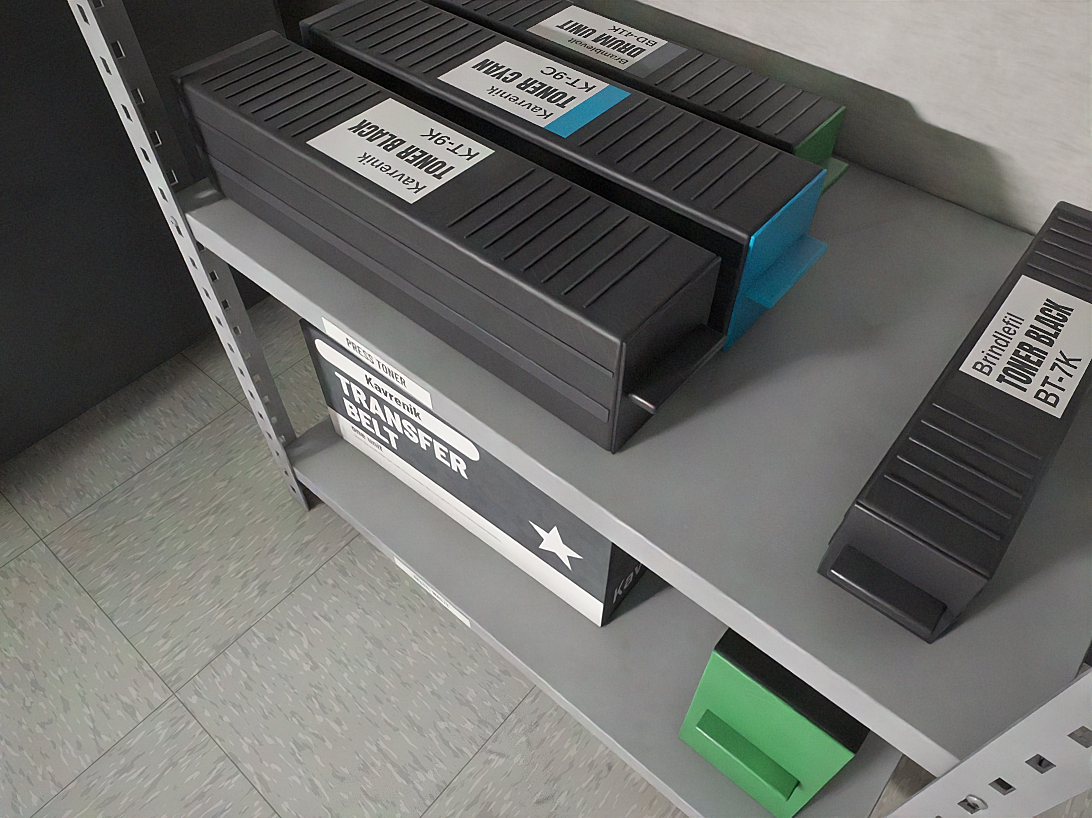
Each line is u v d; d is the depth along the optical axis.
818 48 0.704
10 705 0.888
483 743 0.864
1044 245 0.540
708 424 0.538
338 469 0.974
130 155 0.936
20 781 0.838
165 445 1.120
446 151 0.556
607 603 0.809
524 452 0.522
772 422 0.539
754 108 0.624
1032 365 0.468
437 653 0.928
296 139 0.565
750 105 0.629
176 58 0.920
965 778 0.397
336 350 0.839
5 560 1.004
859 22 0.668
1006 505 0.406
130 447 1.118
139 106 0.641
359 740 0.866
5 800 0.826
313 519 1.044
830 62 0.705
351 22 0.681
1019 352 0.475
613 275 0.474
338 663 0.920
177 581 0.986
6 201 0.857
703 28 0.767
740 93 0.641
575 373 0.489
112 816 0.817
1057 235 0.547
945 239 0.664
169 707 0.888
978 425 0.438
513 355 0.524
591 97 0.603
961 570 0.387
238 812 0.820
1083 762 0.331
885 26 0.656
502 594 0.868
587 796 0.830
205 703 0.891
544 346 0.494
